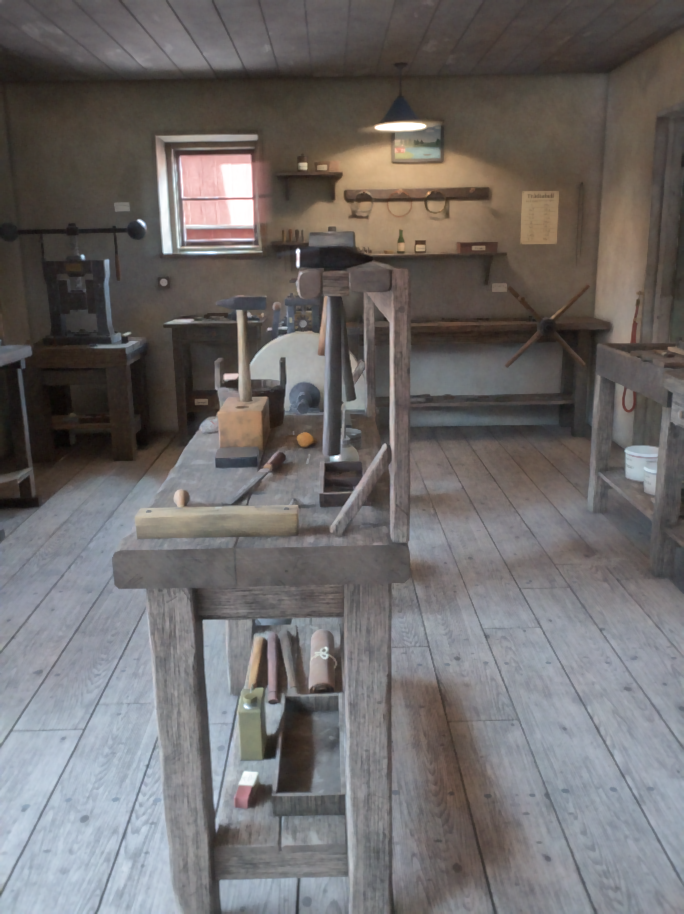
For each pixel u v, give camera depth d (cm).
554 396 587.4
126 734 232.9
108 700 250.5
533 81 557.9
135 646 284.2
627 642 281.2
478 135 566.0
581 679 258.1
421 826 194.2
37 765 219.6
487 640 284.7
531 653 274.8
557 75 557.2
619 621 296.8
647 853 184.4
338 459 188.1
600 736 230.0
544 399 580.9
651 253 492.2
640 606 309.0
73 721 239.7
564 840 188.8
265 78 554.6
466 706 244.0
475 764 216.9
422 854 185.3
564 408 604.3
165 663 147.2
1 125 550.2
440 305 594.7
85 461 533.3
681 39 442.3
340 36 447.9
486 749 223.2
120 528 404.4
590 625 294.2
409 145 565.6
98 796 206.7
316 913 169.4
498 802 202.0
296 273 587.2
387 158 568.7
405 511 136.3
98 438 597.4
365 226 579.9
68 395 571.5
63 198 571.7
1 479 412.3
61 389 563.6
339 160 568.5
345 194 574.3
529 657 272.2
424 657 273.5
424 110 561.4
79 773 215.9
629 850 185.4
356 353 561.5
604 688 252.7
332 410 140.9
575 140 567.9
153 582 138.2
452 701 246.8
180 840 156.6
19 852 188.0
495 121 563.9
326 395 140.4
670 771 212.7
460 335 568.6
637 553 360.8
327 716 201.9
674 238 490.3
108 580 341.5
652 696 247.7
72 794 207.7
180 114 559.3
